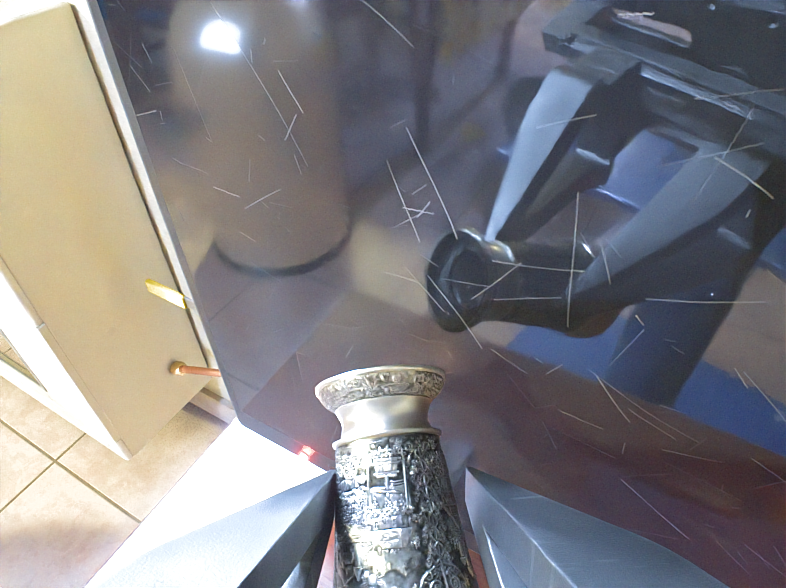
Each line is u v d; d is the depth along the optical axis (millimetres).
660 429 138
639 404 137
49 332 607
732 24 79
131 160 631
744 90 83
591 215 111
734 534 149
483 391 166
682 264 107
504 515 102
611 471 159
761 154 88
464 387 170
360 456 126
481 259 133
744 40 79
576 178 107
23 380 829
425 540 117
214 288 212
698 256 104
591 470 164
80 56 533
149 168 183
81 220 597
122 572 74
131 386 751
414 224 137
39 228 556
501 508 104
